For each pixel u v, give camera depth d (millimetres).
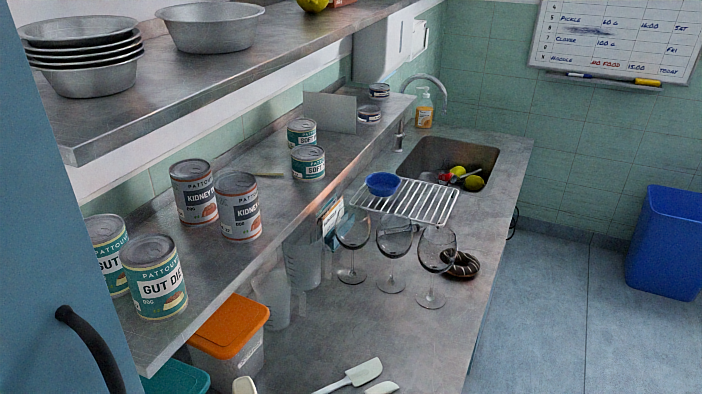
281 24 929
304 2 992
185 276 769
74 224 369
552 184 2904
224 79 627
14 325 342
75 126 490
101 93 562
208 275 771
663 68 2359
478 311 1254
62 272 369
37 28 568
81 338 371
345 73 1610
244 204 809
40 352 367
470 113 2909
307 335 1179
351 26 946
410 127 2312
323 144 1204
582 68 2513
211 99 610
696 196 2543
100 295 409
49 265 357
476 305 1273
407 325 1210
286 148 1182
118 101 554
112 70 552
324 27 908
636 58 2387
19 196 324
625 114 2545
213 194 887
